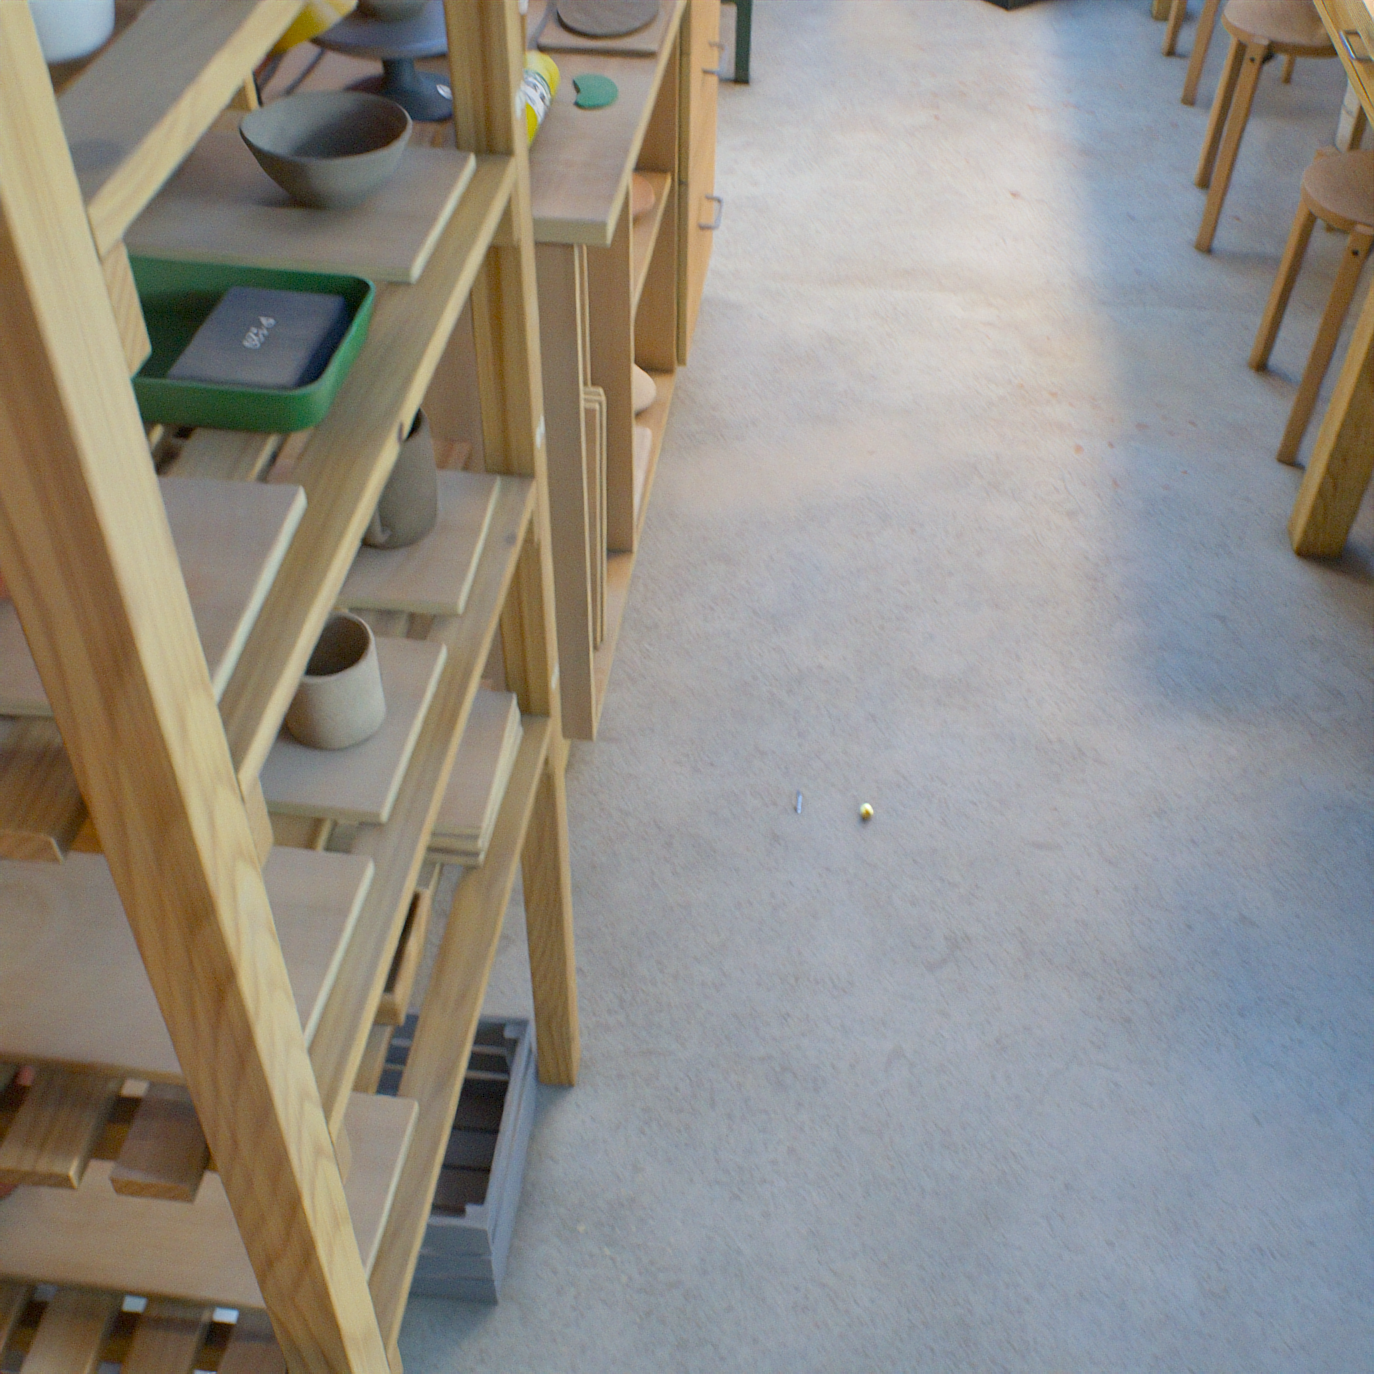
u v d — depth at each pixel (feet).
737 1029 6.619
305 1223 2.802
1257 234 11.884
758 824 7.465
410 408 2.975
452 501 4.184
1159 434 9.921
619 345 7.546
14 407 1.651
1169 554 9.029
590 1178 6.109
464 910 4.393
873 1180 6.122
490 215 3.505
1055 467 9.642
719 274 11.330
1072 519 9.259
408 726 3.561
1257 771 7.774
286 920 3.153
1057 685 8.207
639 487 8.659
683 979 6.802
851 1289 5.801
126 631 1.855
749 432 9.868
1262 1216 6.044
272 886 3.216
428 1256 5.530
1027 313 10.991
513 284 3.949
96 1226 3.655
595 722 7.443
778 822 7.476
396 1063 6.226
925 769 7.747
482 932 4.338
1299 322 10.947
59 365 1.617
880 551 9.009
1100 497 9.423
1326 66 14.227
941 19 14.950
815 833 7.429
